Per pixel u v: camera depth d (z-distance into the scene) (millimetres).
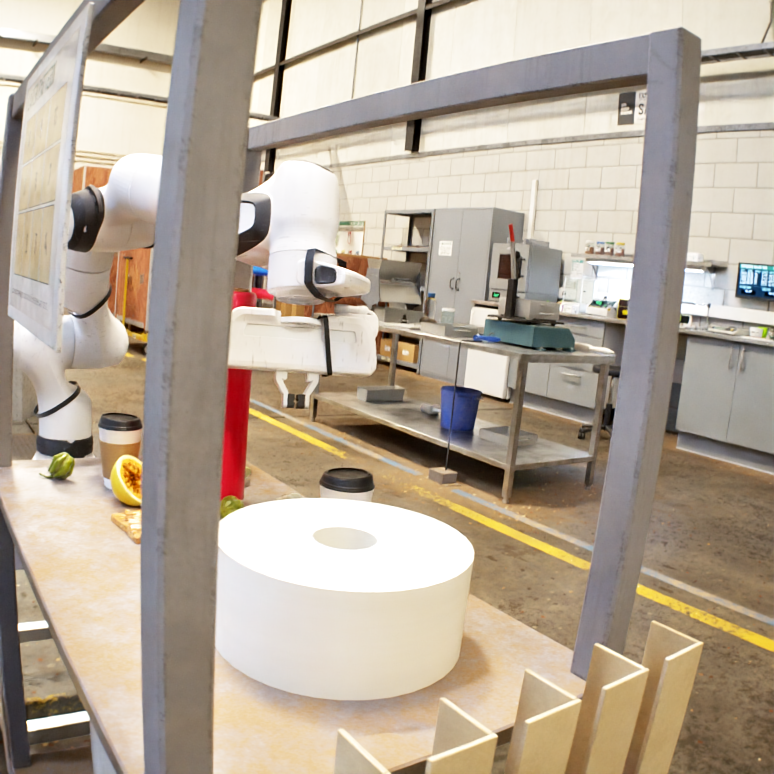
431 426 4435
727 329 5150
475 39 8133
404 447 4707
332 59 10751
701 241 5859
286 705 561
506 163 7774
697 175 5864
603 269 6734
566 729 438
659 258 578
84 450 1455
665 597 2579
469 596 810
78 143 14169
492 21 7890
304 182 925
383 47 9652
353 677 576
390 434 5057
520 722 481
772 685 1925
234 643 609
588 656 631
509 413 6330
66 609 670
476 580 2656
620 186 6546
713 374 5095
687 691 528
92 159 14395
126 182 1128
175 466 368
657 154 576
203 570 386
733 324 5626
